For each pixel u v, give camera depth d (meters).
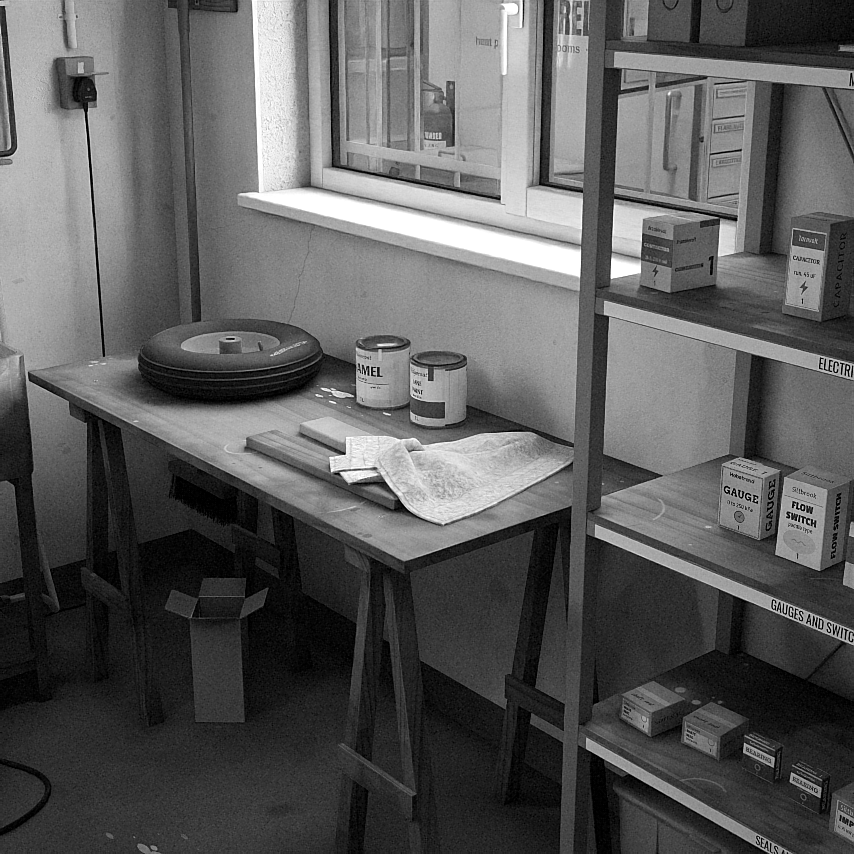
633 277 2.117
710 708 2.237
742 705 2.333
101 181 3.572
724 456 2.389
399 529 2.302
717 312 1.921
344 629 3.503
